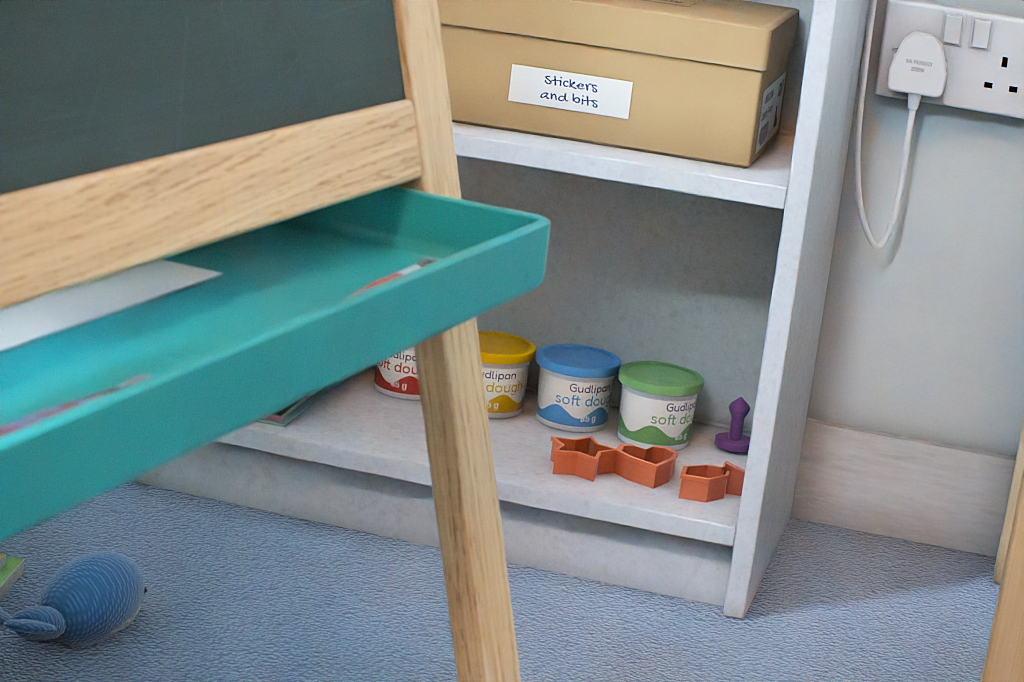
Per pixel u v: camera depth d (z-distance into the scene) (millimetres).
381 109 1004
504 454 1772
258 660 1501
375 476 1757
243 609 1586
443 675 1514
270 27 919
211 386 727
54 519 1716
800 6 1808
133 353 818
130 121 817
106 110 803
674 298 1901
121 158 811
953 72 1777
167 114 842
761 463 1640
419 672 1514
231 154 877
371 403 1866
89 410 657
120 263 800
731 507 1705
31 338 819
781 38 1682
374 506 1764
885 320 1875
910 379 1881
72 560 1499
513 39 1663
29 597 1557
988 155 1815
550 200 1912
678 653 1599
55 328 836
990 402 1866
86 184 781
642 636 1623
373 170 994
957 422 1878
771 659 1606
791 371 1682
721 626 1659
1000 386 1860
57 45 774
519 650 1572
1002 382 1858
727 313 1891
